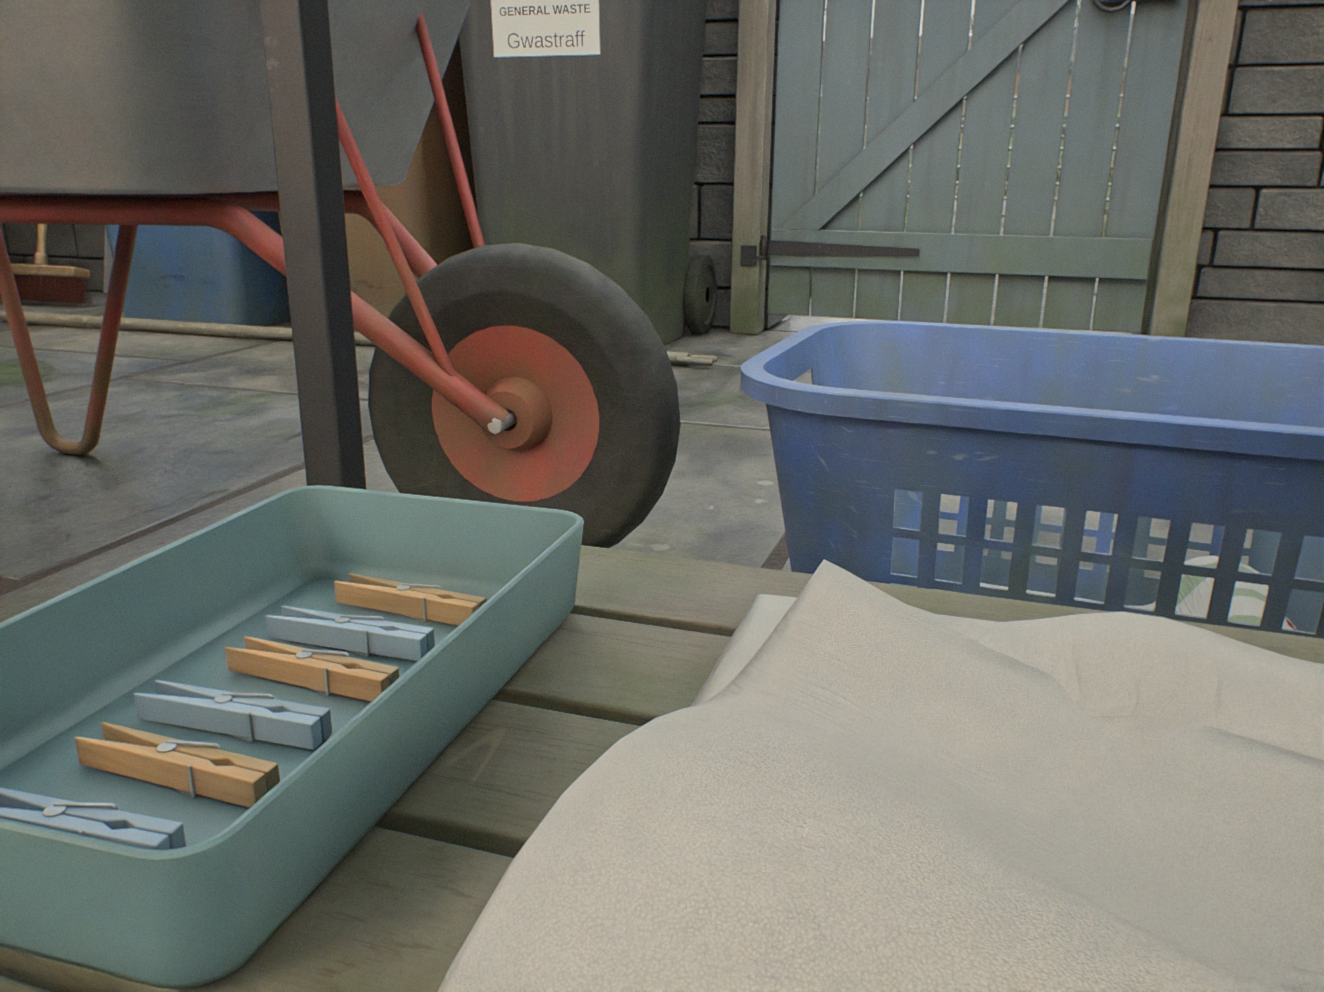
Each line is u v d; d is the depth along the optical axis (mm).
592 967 187
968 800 293
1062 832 302
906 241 2587
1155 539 1055
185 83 889
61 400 1967
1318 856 306
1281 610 745
